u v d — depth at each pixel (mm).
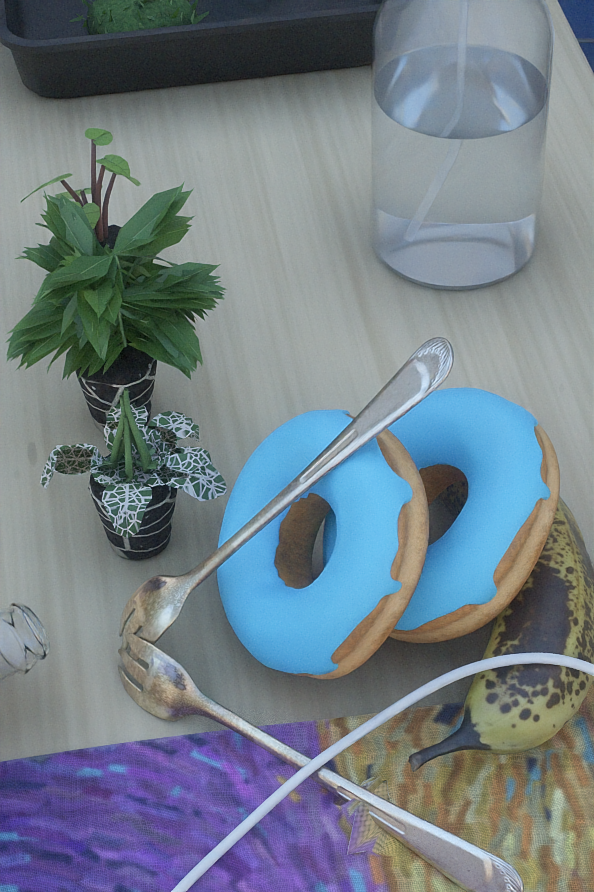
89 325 723
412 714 694
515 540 668
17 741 690
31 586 743
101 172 807
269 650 679
